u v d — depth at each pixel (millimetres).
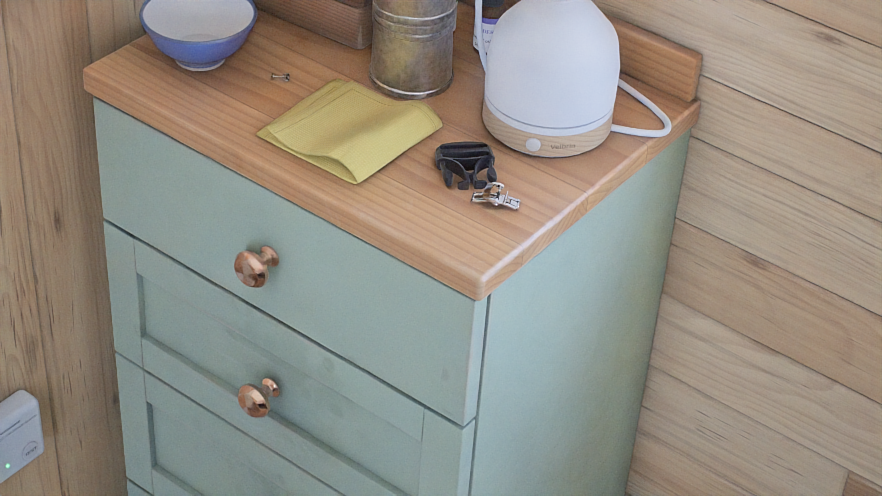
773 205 1472
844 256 1450
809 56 1374
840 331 1493
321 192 1328
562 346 1457
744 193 1486
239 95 1427
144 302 1590
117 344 1643
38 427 1635
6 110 1454
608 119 1385
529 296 1353
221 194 1415
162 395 1636
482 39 1432
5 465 1618
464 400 1345
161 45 1419
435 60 1423
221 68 1457
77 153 1555
